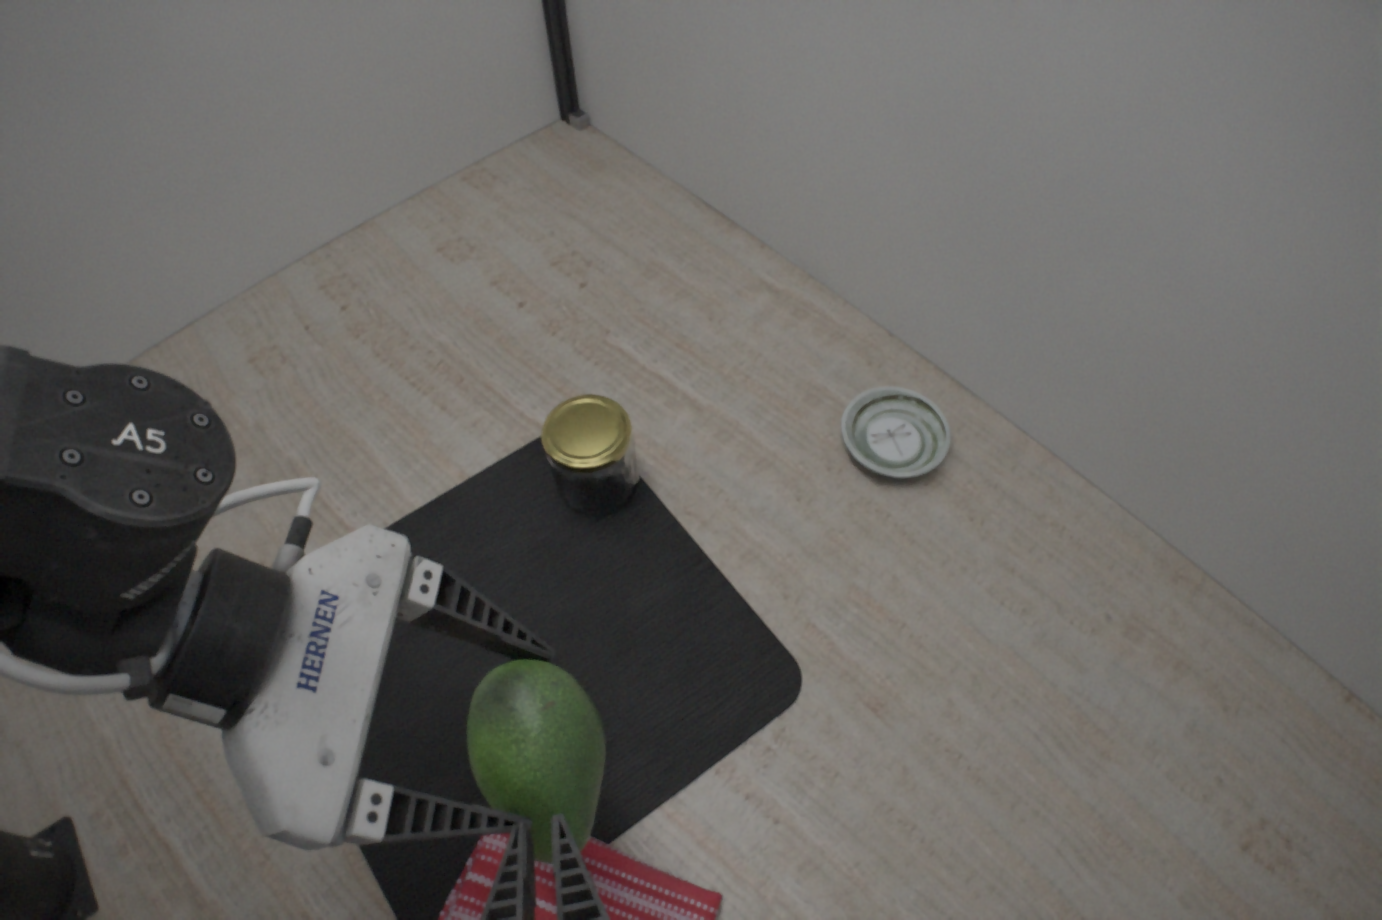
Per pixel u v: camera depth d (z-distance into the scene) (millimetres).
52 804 533
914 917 501
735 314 793
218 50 647
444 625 354
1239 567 601
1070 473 689
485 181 915
